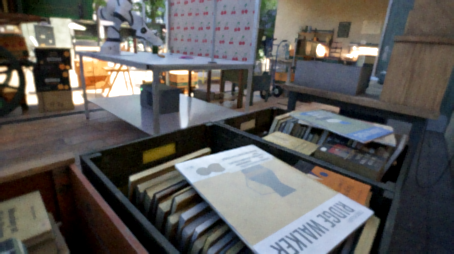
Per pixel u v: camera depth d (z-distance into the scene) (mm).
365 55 1238
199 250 308
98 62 4339
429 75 819
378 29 6376
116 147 572
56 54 3065
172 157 721
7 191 432
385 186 501
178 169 419
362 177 531
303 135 813
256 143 693
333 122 769
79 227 532
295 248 265
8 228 348
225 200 340
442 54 785
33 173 442
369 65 1282
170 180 452
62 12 2766
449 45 769
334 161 607
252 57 2508
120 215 396
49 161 467
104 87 4231
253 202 341
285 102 4528
